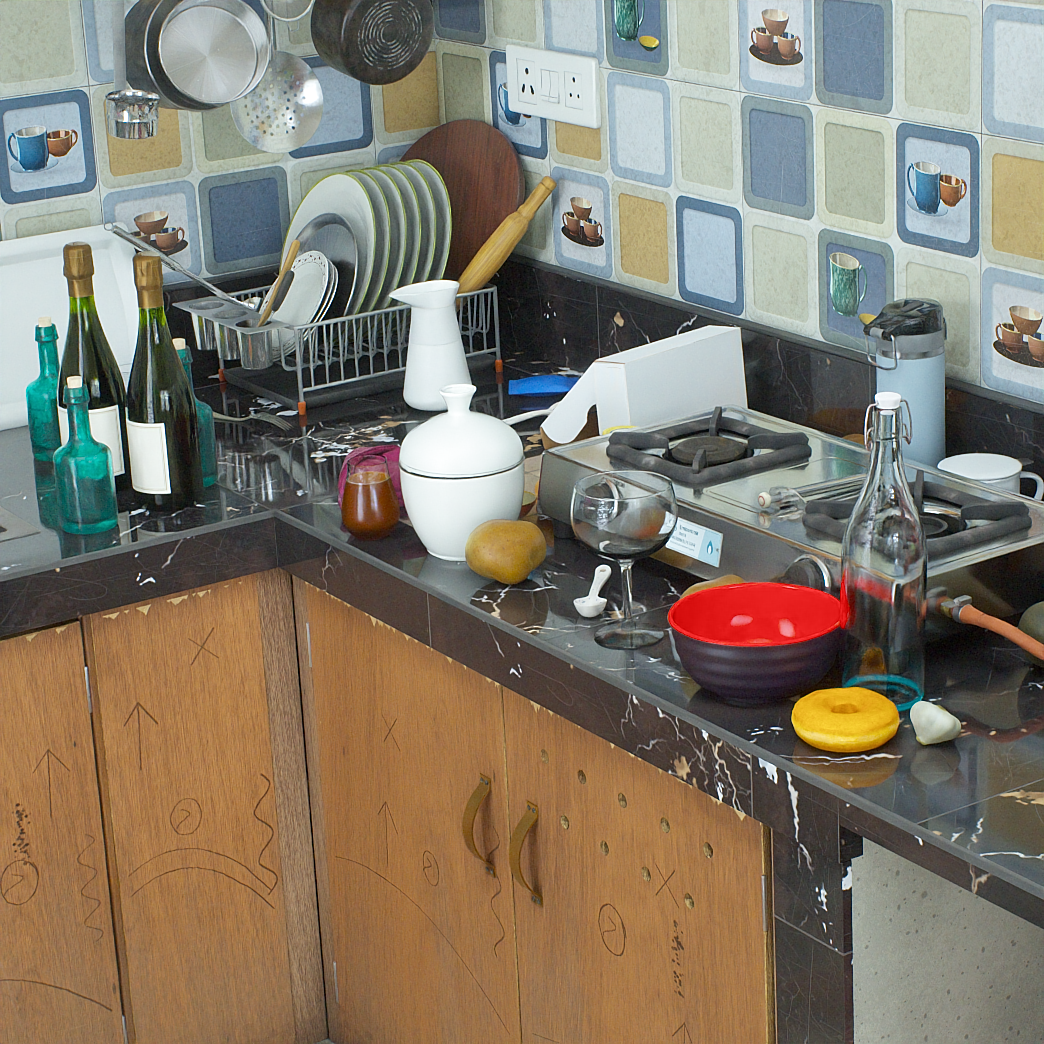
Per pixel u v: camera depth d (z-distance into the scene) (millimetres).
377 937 3402
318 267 3817
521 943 3081
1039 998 2678
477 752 3072
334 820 3436
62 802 3296
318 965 3580
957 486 2966
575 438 3499
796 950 2571
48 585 3186
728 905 2694
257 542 3332
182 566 3281
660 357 3349
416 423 3680
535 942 3052
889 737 2533
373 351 3846
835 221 3349
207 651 3356
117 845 3351
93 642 3265
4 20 3689
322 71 3979
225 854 3444
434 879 3233
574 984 2996
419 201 3874
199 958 3460
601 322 3819
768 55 3393
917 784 2455
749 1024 2708
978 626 2832
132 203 3860
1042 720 2583
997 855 2306
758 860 2631
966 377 3203
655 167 3654
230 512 3338
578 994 2993
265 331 3719
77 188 3806
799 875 2540
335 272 3802
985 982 2628
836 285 3377
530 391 3761
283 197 3992
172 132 3868
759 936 2658
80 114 3782
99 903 3359
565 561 3097
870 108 3246
